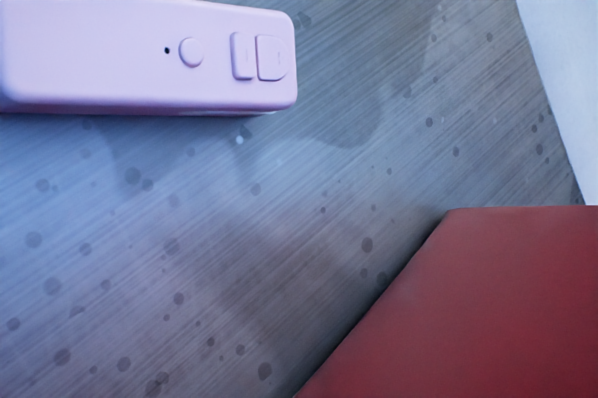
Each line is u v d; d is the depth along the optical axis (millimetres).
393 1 317
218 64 229
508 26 366
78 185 229
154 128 246
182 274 251
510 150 367
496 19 361
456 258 295
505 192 364
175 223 250
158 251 246
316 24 290
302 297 284
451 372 242
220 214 261
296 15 284
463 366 241
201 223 256
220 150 262
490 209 311
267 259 274
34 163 221
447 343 255
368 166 307
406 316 280
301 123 285
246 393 267
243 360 267
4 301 216
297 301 282
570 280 251
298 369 282
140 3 213
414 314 278
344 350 282
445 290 281
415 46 325
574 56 465
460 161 344
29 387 220
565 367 220
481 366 237
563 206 287
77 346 229
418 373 249
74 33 201
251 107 238
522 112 373
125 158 239
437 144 334
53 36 198
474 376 235
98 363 233
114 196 237
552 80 444
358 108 304
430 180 331
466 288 276
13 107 203
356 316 301
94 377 232
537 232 282
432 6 332
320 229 290
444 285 284
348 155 300
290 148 281
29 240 220
